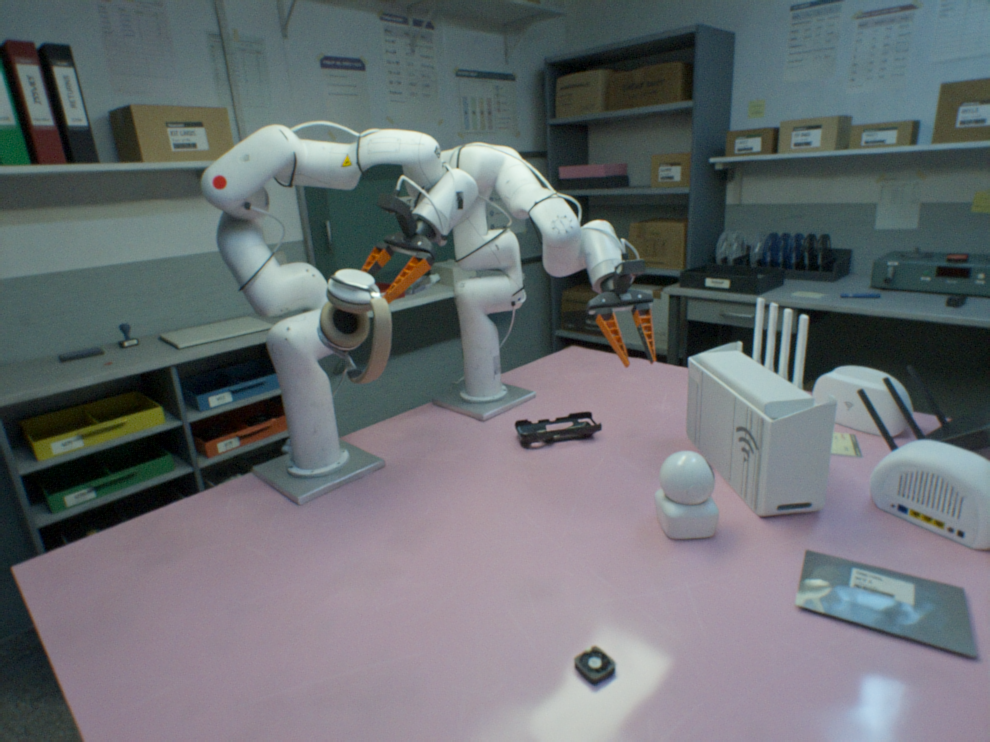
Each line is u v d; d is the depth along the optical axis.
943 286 2.141
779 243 2.740
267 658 0.766
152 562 0.979
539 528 1.007
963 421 1.155
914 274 2.192
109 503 1.973
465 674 0.723
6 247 1.751
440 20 2.700
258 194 1.127
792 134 2.444
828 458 0.961
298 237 2.390
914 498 0.950
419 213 1.094
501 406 1.494
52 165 1.582
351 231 2.527
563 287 3.439
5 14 1.666
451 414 1.506
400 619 0.820
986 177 2.236
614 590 0.850
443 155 1.321
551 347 3.698
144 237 2.001
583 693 0.688
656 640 0.757
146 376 1.995
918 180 2.379
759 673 0.701
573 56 2.912
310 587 0.895
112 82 1.863
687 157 2.708
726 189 2.903
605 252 1.150
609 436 1.332
